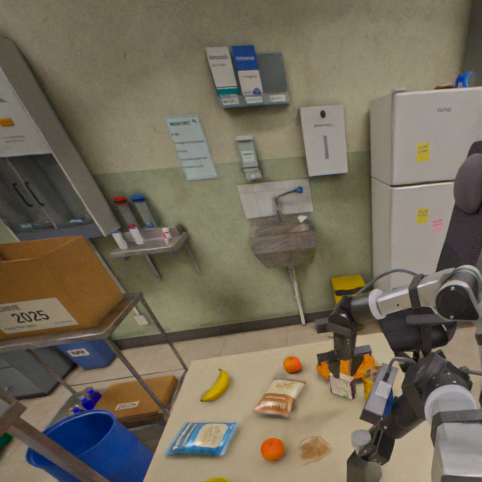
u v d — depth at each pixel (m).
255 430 0.811
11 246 1.202
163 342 2.666
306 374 0.984
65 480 1.150
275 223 2.162
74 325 1.175
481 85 1.656
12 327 1.136
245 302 2.553
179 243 1.947
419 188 1.681
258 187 2.003
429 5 1.591
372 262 2.516
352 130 1.891
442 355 2.179
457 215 1.494
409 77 1.770
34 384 2.096
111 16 1.429
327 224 2.245
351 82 1.739
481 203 1.263
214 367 1.046
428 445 0.739
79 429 1.306
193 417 0.863
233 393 0.934
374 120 1.761
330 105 1.707
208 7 1.463
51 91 1.555
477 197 1.227
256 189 2.008
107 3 1.402
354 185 2.102
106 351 2.452
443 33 1.671
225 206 2.046
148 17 1.451
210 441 0.746
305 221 2.143
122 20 1.443
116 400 1.641
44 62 1.486
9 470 1.702
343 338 0.643
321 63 1.664
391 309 0.544
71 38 1.452
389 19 1.599
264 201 2.064
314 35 1.589
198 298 2.453
